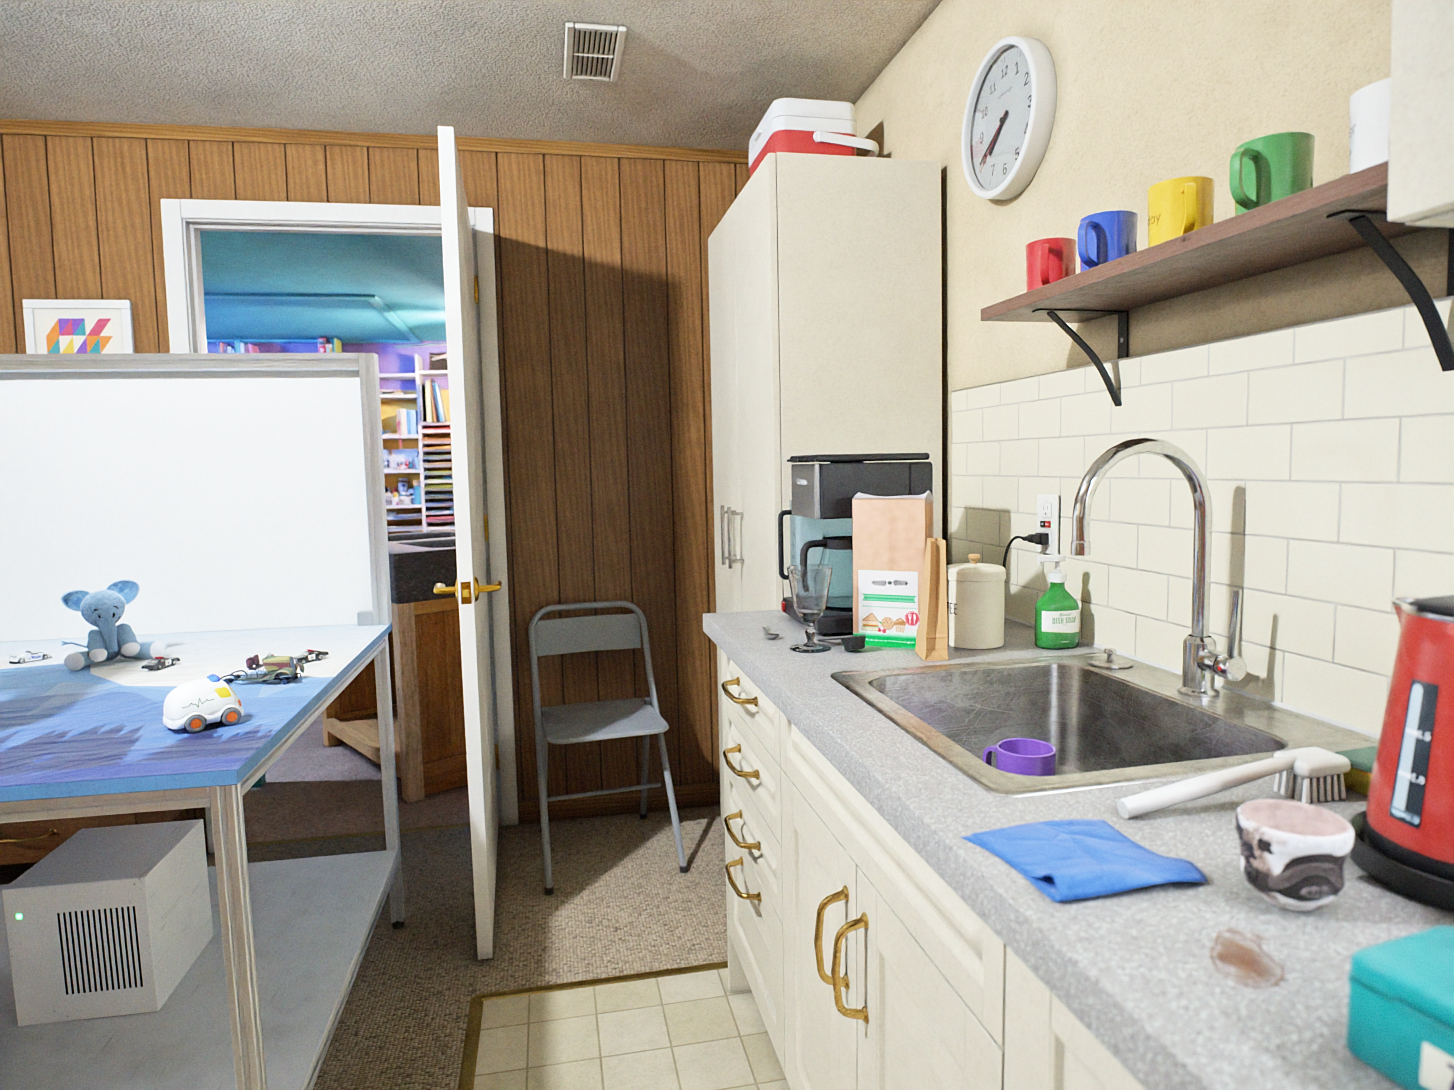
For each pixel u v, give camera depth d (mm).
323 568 2281
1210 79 1231
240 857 1203
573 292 2949
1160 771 912
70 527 2154
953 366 2060
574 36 2165
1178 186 1112
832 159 1980
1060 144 1598
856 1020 1145
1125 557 1452
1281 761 830
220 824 1191
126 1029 1574
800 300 1991
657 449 3050
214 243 4008
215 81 2353
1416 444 948
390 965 2179
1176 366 1315
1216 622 1254
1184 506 1310
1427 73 612
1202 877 673
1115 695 1311
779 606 2041
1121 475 1454
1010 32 1748
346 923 1950
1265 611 1165
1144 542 1403
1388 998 449
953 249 2035
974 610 1531
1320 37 1051
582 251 2944
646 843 2873
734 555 2478
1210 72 1230
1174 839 754
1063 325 1418
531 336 2932
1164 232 1130
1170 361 1327
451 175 2018
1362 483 1015
